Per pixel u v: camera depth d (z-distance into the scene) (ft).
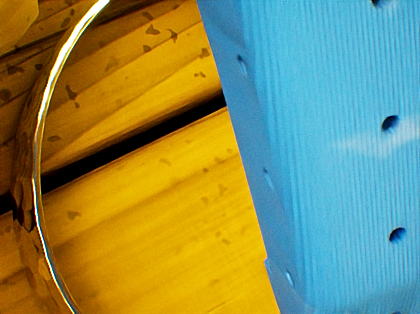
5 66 0.448
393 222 0.274
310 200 0.264
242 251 0.475
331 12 0.238
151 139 0.549
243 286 0.470
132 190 0.459
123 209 0.455
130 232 0.454
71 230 0.442
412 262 0.283
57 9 0.466
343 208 0.266
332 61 0.245
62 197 0.445
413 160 0.266
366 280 0.281
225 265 0.469
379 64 0.249
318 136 0.253
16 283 0.426
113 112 0.465
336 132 0.255
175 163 0.472
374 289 0.283
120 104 0.467
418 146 0.265
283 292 0.312
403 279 0.285
